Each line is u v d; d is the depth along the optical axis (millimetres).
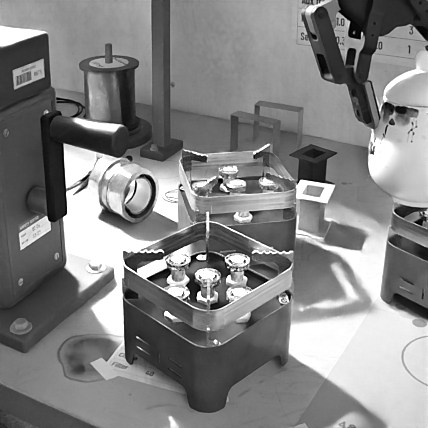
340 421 576
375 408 590
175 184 982
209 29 1174
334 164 1052
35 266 703
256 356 603
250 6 1127
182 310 563
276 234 756
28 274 695
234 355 579
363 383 619
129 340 627
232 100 1200
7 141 632
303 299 738
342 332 687
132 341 624
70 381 617
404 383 618
